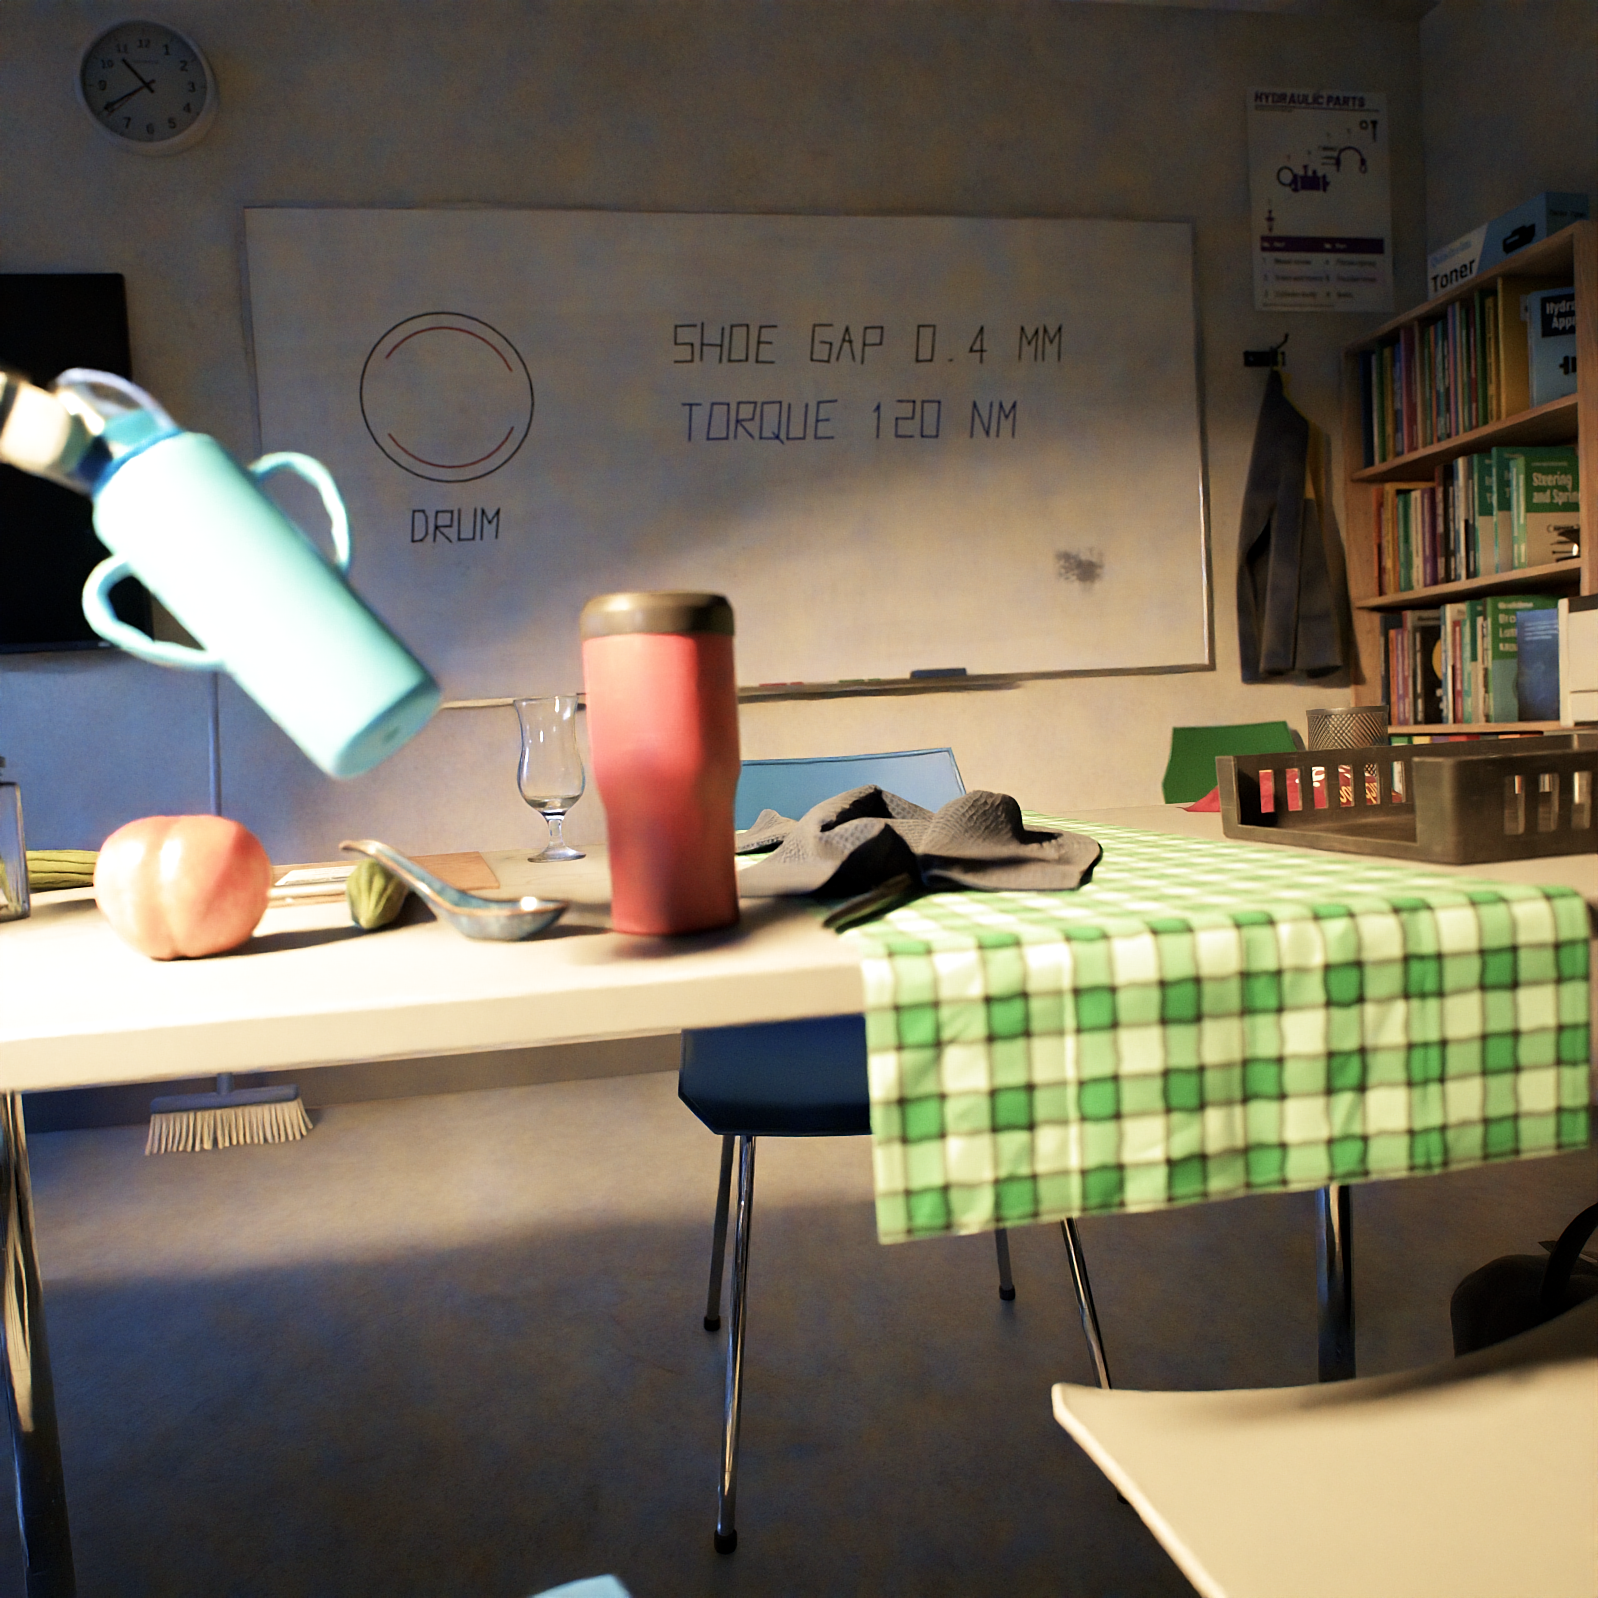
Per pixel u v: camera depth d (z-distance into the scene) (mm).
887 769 1641
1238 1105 546
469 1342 1666
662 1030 504
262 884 627
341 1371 1603
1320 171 3154
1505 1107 567
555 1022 496
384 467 2799
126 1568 1220
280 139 2734
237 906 609
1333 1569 494
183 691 2764
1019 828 921
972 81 2998
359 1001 485
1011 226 3020
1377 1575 493
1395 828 894
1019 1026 523
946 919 605
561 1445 1405
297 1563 1217
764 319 2929
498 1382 1555
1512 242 2681
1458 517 2832
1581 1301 1141
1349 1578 489
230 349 2741
